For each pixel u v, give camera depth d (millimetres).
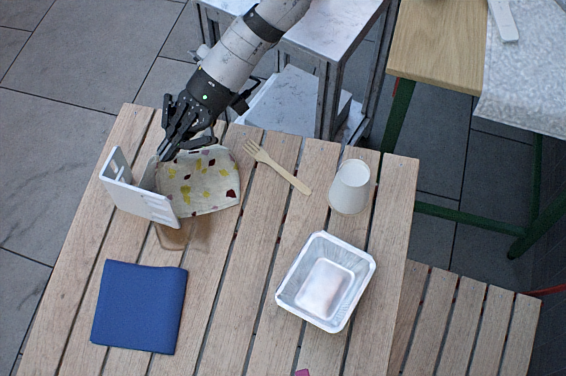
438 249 1712
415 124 1944
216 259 946
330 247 925
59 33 2174
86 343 868
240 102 932
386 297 912
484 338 1130
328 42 1124
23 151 1891
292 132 1630
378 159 1044
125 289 910
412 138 1915
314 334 882
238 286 922
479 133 1927
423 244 1721
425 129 1934
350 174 933
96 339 865
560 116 1003
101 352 862
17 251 1701
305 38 1130
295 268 892
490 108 1043
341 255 923
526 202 1790
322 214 988
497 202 1791
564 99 1015
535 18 1125
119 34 2162
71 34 2169
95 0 2266
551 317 1396
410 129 1934
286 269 938
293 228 975
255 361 859
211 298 912
